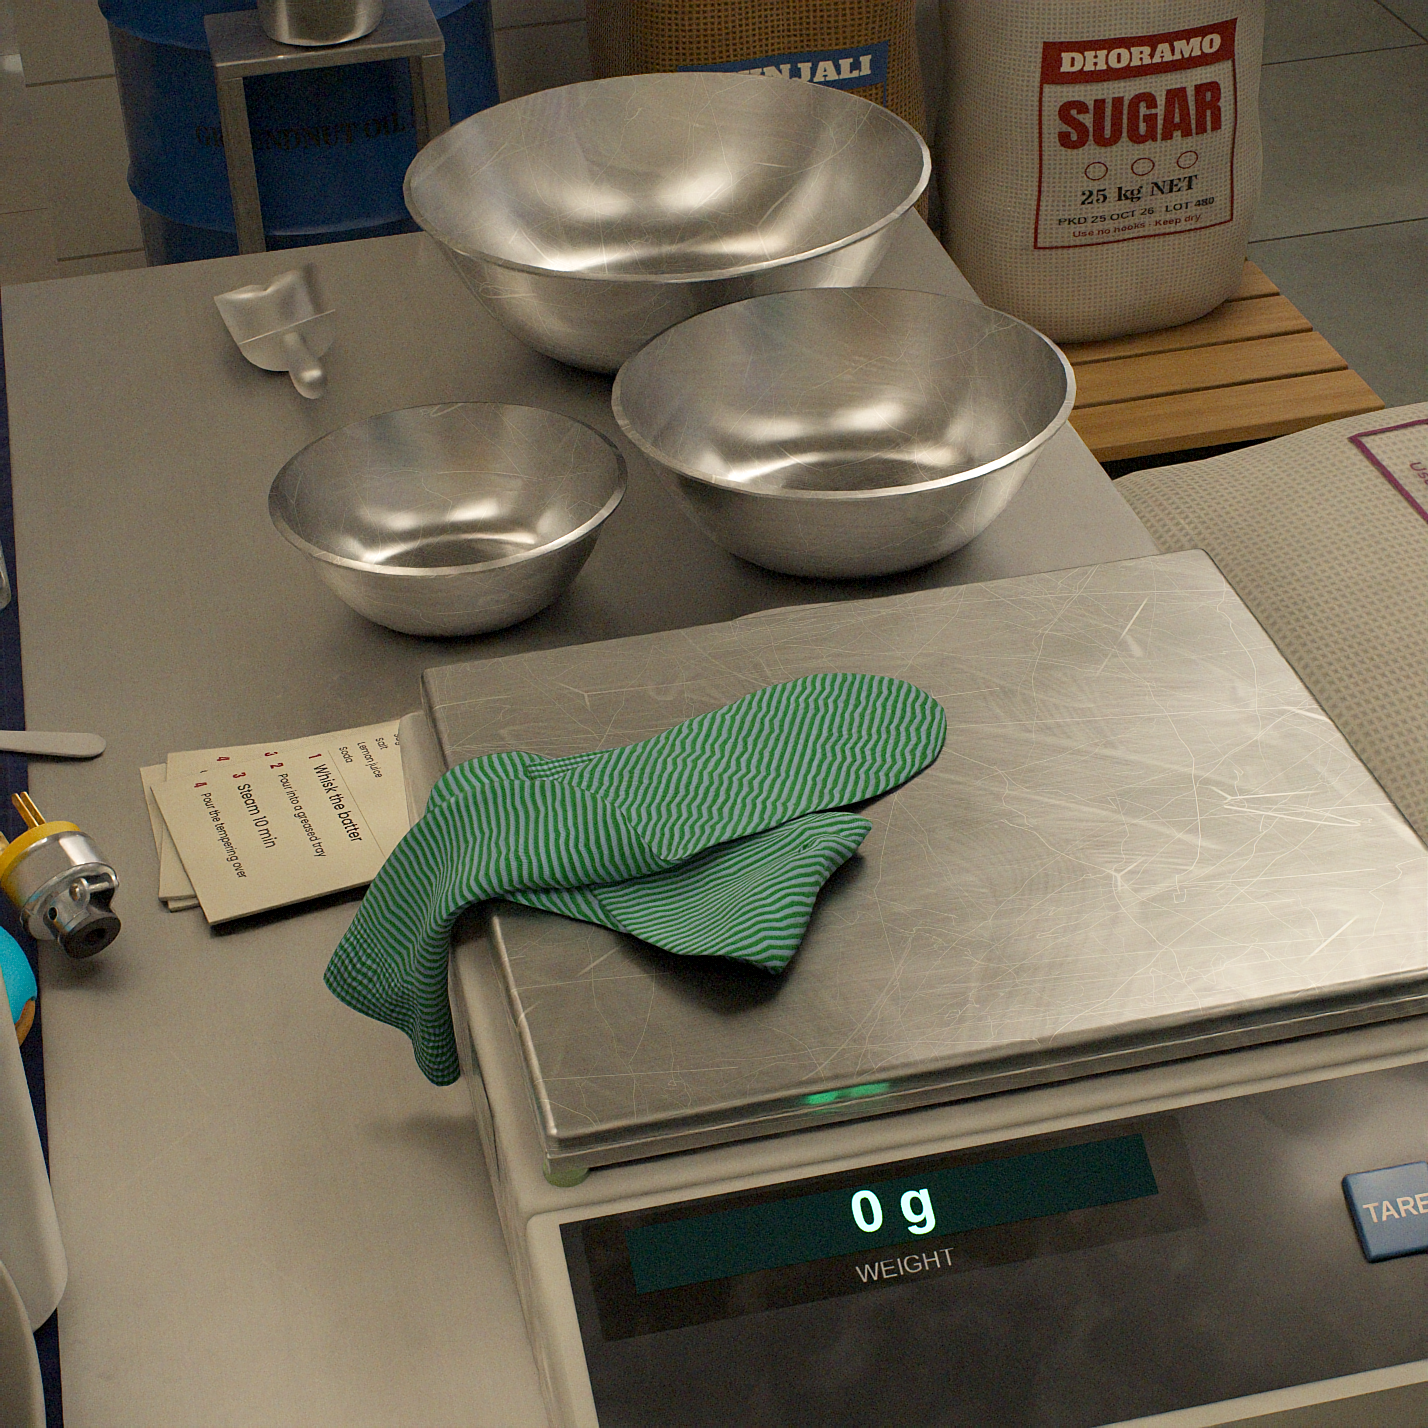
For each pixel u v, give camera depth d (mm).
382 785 1167
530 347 1473
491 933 924
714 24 2907
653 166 1591
